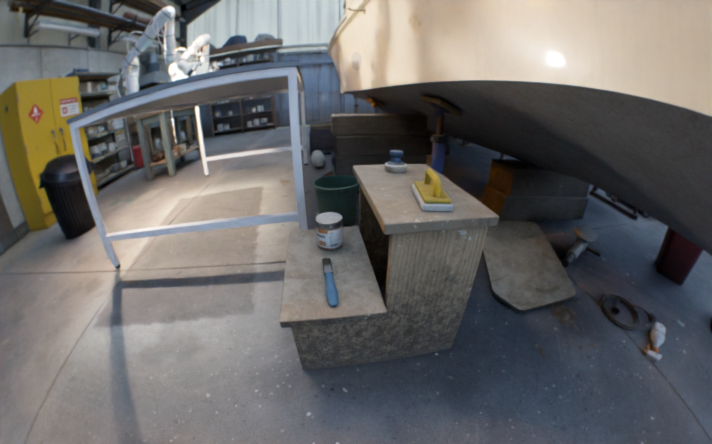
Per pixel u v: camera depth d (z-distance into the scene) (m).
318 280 0.730
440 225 0.528
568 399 0.539
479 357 0.746
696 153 0.169
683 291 0.783
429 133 3.302
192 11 4.942
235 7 5.340
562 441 0.430
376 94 1.833
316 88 7.037
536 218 1.620
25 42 0.916
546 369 0.656
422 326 0.704
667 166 0.276
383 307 0.635
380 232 1.005
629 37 0.173
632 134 0.302
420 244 0.567
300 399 0.641
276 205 1.865
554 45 0.319
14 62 0.826
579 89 0.313
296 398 0.643
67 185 1.234
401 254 0.572
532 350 0.735
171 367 0.673
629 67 0.196
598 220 1.672
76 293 0.896
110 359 0.632
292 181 2.363
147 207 1.962
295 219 1.206
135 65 1.088
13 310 0.637
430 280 0.623
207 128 6.780
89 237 1.462
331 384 0.690
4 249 1.148
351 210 1.505
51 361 0.515
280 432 0.545
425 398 0.638
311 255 0.840
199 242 1.404
